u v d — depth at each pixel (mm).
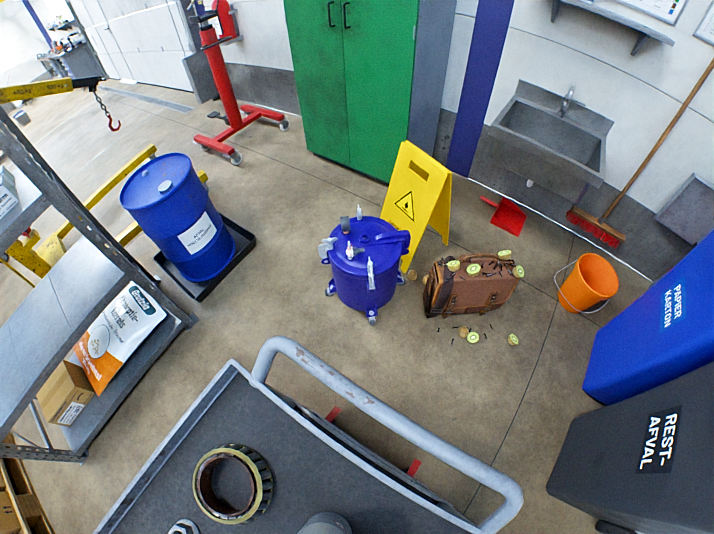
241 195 1916
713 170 870
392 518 333
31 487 858
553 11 852
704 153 860
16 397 654
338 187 1926
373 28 1081
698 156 890
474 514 966
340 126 1689
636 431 665
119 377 1165
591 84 1045
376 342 1378
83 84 1087
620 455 673
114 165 2281
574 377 1247
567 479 866
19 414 654
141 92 3332
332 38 1223
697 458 397
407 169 1265
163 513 317
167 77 3018
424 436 324
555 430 1124
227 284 1548
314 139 1913
